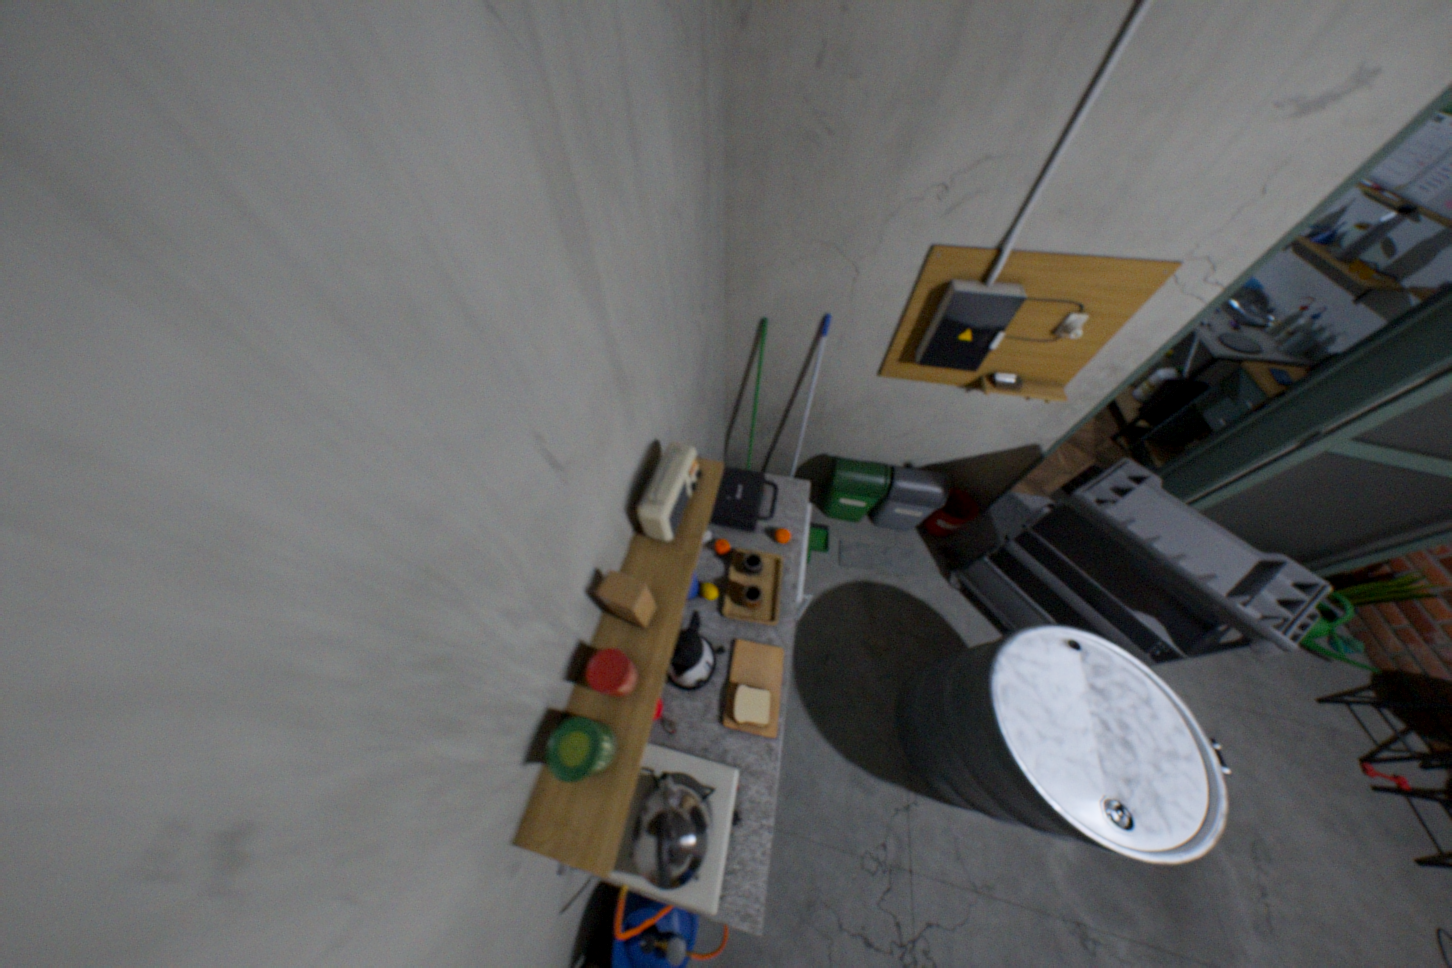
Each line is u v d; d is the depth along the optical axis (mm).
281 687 307
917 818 1708
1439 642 1829
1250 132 1025
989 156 1177
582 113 544
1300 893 1546
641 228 791
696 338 1380
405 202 334
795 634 2177
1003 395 1828
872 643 2138
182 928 273
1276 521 2066
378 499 356
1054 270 1362
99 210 193
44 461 190
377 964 453
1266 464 1785
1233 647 1275
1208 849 1011
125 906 244
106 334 201
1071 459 2846
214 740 272
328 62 268
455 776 529
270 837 318
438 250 371
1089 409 1785
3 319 174
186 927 275
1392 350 1445
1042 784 1117
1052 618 1849
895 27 1019
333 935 390
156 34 200
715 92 1101
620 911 933
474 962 662
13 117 169
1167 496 1507
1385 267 2015
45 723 204
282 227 260
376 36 292
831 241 1464
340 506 326
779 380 2062
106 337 201
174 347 224
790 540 1552
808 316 1730
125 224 201
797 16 1041
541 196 494
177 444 231
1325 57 910
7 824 198
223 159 229
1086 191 1191
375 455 347
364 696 377
